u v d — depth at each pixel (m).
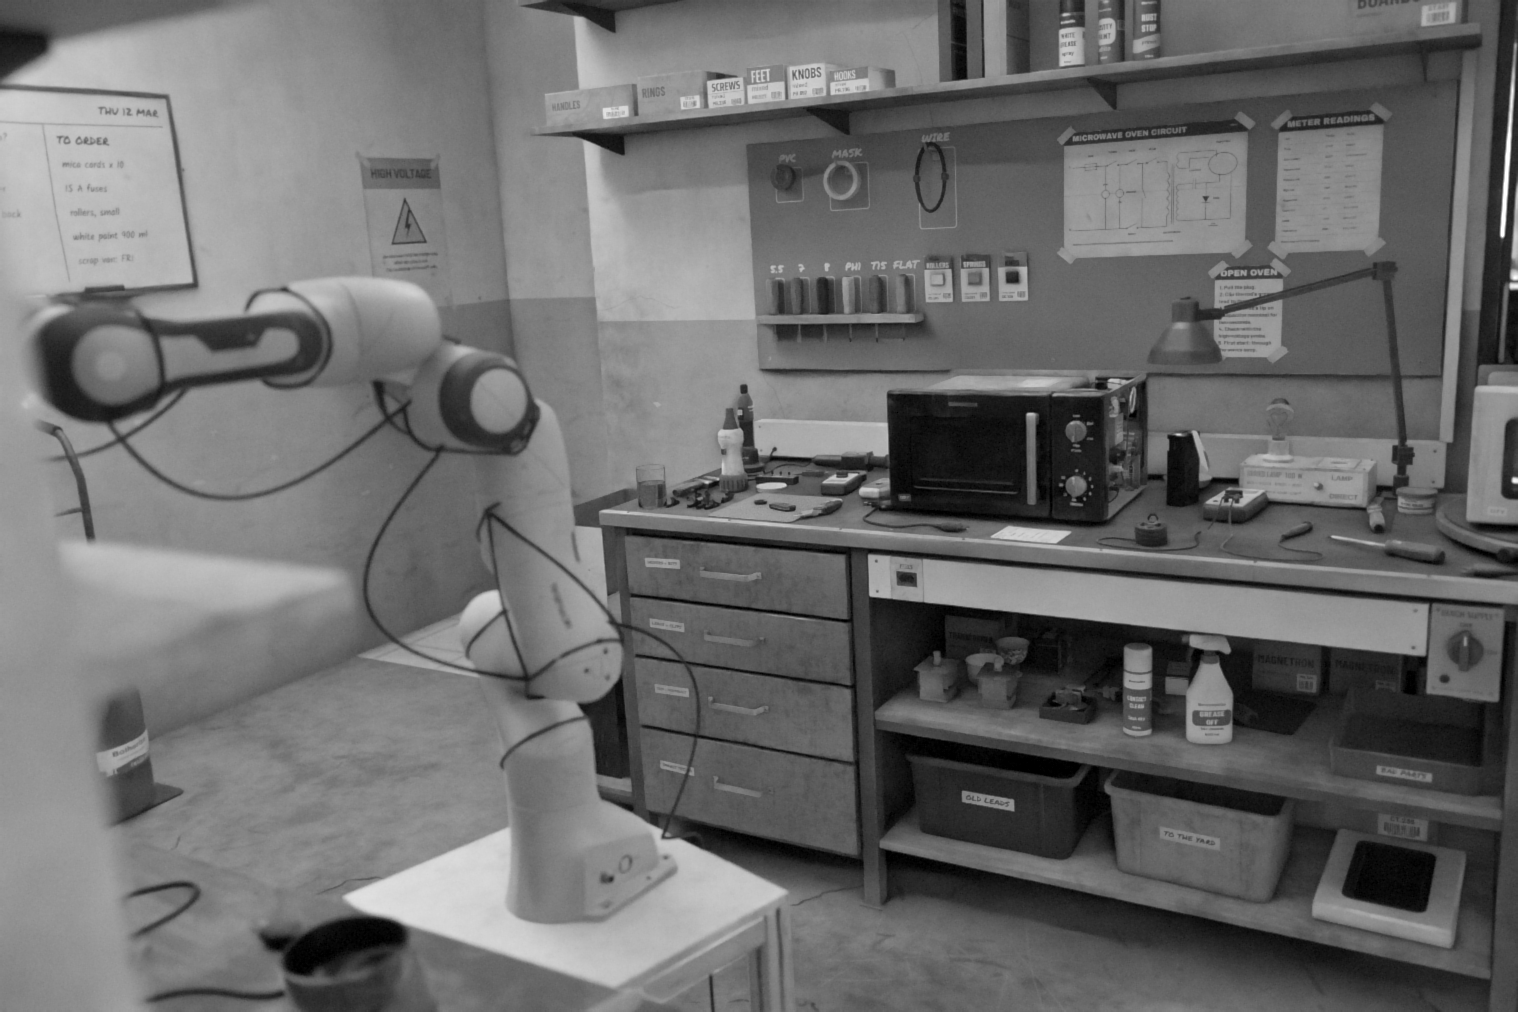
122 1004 0.409
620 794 3.415
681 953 1.473
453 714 4.290
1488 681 2.189
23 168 3.733
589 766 1.556
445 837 3.410
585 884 1.540
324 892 3.156
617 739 3.449
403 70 5.003
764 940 1.571
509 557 1.463
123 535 4.087
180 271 4.195
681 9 3.525
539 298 5.531
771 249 3.523
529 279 5.537
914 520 2.814
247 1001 1.191
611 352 3.890
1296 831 2.848
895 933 2.835
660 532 3.038
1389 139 2.726
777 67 3.153
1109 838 2.862
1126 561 2.451
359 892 1.643
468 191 5.355
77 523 3.951
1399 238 2.756
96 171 3.926
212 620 0.593
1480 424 2.259
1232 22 2.845
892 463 2.849
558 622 1.450
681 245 3.685
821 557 2.804
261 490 4.537
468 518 5.470
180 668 0.578
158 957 1.275
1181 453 2.773
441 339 1.385
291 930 1.277
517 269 5.558
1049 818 2.761
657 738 3.149
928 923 2.868
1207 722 2.564
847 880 3.073
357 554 4.941
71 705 0.388
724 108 3.209
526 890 1.552
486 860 1.709
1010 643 3.036
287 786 3.790
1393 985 2.554
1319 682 2.780
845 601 2.796
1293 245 2.861
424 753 3.977
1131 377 2.900
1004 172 3.154
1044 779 2.728
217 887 1.408
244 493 4.475
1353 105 2.746
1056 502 2.677
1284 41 2.801
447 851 3.331
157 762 4.025
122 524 4.082
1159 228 2.998
